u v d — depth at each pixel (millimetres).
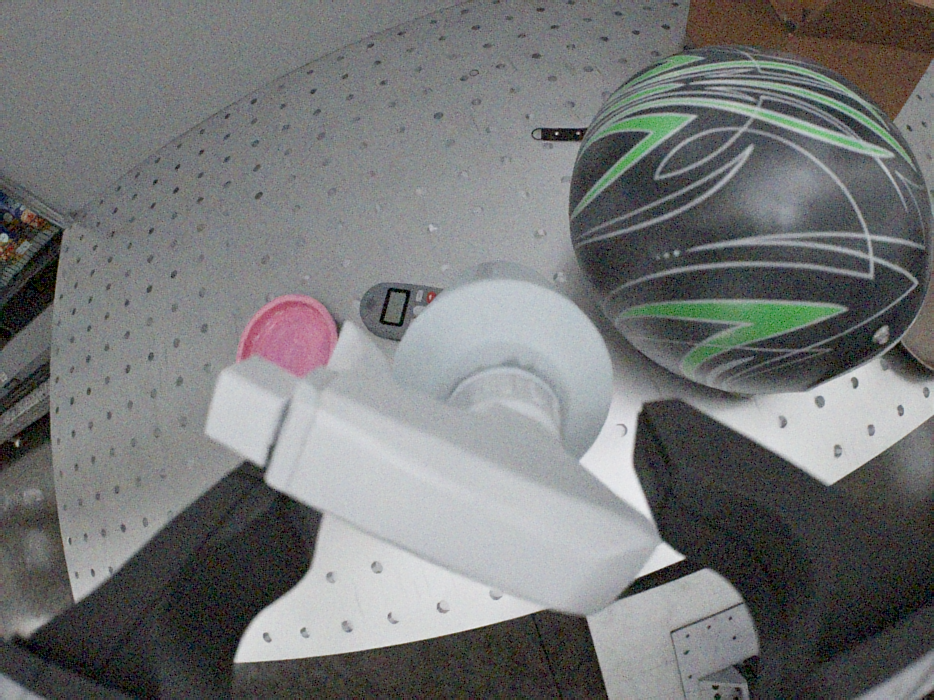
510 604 391
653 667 566
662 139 228
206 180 606
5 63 346
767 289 211
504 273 172
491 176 508
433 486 73
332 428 73
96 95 501
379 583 417
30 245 1040
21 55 356
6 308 1048
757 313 222
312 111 597
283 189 565
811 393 382
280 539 81
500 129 524
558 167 496
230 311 530
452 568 76
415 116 555
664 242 239
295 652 410
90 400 551
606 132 268
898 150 170
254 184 580
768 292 211
